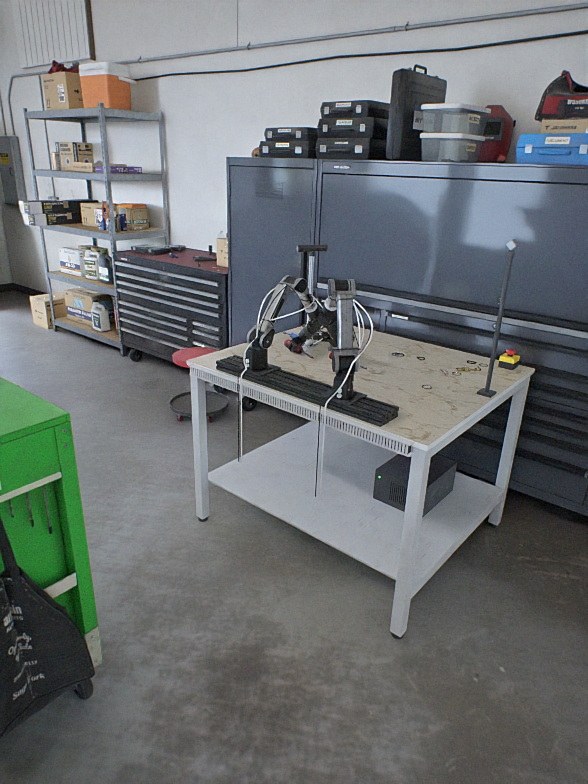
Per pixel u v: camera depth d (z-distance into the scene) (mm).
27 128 5128
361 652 2113
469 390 2292
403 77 2727
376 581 2476
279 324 3618
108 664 2030
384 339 2933
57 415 1502
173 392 4421
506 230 2564
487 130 2918
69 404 4150
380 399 2177
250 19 4038
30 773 1664
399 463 2662
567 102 2578
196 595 2365
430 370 2505
